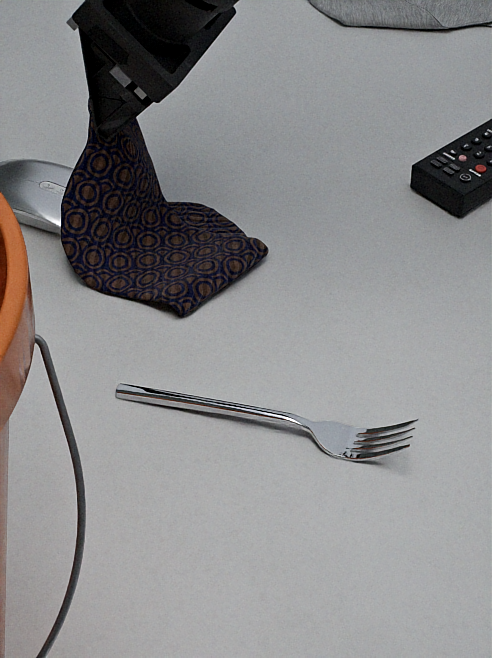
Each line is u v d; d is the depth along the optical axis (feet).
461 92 3.982
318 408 3.158
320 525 2.934
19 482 3.013
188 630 2.758
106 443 3.088
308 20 4.235
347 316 3.361
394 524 2.935
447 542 2.903
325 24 4.220
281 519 2.944
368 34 4.183
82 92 3.983
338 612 2.786
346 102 3.950
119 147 3.404
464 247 3.530
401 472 3.031
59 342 3.301
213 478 3.020
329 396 3.183
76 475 2.217
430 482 3.012
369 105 3.940
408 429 3.115
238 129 3.865
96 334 3.320
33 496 2.987
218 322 3.347
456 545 2.898
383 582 2.835
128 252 3.482
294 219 3.605
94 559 2.874
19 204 3.531
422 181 3.634
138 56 3.051
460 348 3.287
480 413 3.148
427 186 3.629
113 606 2.796
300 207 3.637
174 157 3.780
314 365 3.250
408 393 3.190
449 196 3.586
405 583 2.833
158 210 3.546
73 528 2.928
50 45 4.144
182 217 3.586
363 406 3.162
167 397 3.142
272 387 3.202
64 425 2.204
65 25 4.217
